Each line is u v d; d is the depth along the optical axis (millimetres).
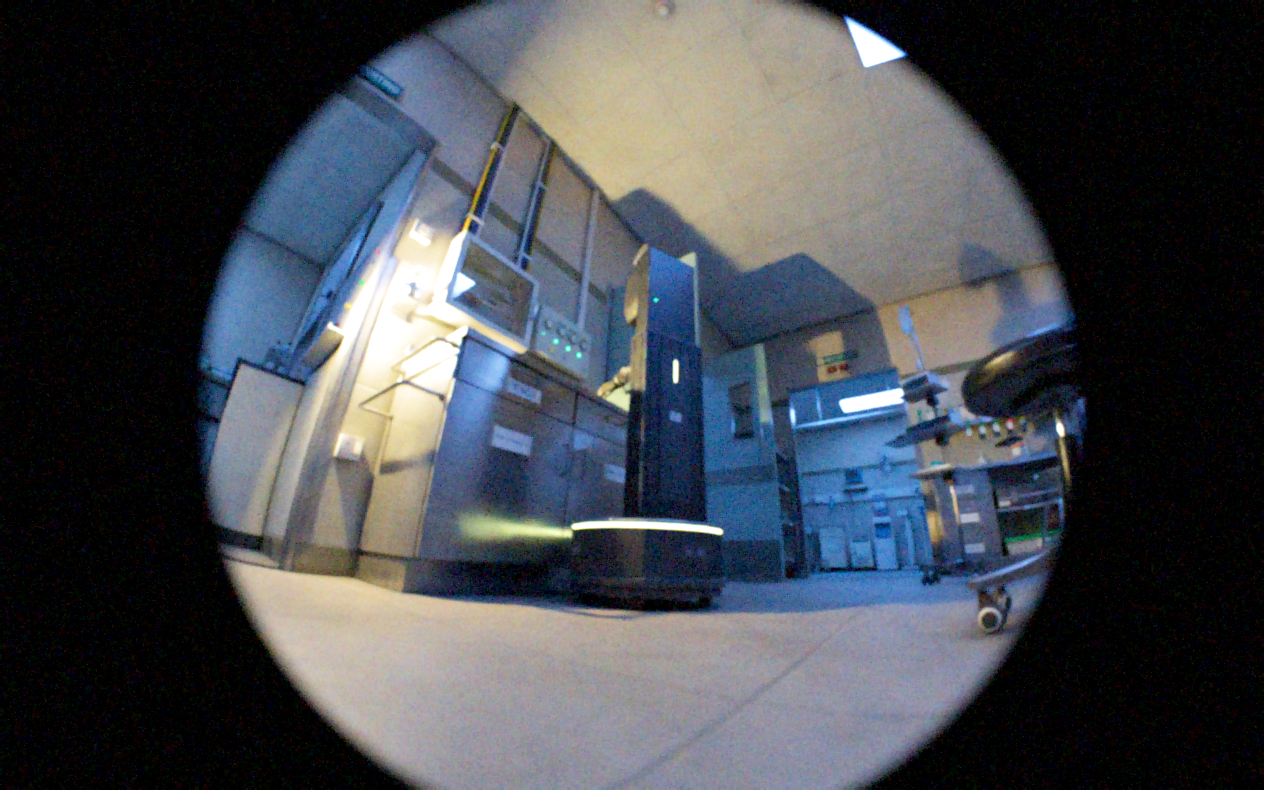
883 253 3459
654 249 1564
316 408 1568
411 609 753
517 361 1429
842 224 3193
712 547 1142
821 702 324
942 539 2938
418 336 1621
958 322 3648
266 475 1735
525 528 1317
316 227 3281
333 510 1232
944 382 3571
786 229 3301
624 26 1910
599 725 277
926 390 2145
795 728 269
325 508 1212
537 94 2300
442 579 1111
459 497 1142
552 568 1464
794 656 513
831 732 255
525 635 612
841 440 7740
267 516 1674
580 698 336
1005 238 3055
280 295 3407
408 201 1666
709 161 2741
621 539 1076
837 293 4056
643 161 2766
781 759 219
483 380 1297
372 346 1449
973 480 2795
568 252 2605
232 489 1578
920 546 6313
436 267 1748
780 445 4374
